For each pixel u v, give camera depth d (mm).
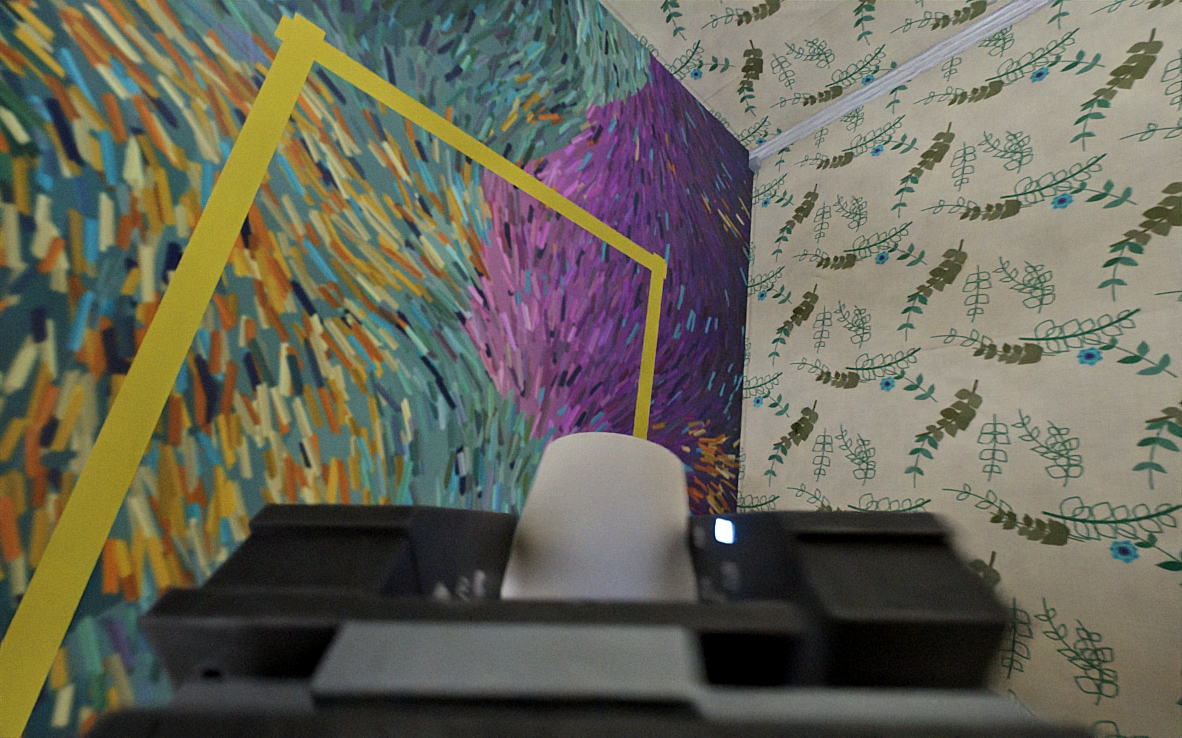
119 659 326
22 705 298
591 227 665
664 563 153
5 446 308
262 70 434
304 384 419
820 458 703
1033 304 568
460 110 560
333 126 466
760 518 91
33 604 306
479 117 575
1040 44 646
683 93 857
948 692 69
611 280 675
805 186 869
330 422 428
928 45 742
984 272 616
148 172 373
